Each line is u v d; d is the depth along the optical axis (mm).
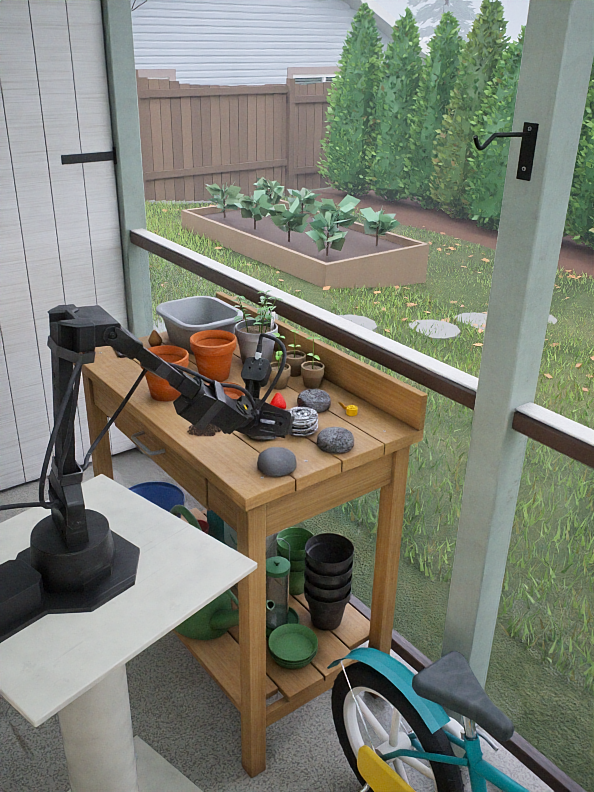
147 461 3214
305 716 2039
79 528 1173
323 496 1661
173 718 2025
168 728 1996
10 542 1317
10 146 2528
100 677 1054
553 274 1480
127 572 1237
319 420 1774
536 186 1372
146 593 1206
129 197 2810
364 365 1847
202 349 1891
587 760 1937
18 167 2567
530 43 1311
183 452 1655
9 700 1017
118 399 1894
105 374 1984
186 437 1689
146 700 2077
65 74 2552
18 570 1168
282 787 1847
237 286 2326
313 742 1965
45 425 2977
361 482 1725
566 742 1985
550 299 1505
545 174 1354
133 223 2857
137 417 1821
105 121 2691
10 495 2963
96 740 1341
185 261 2557
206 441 1674
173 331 2137
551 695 2125
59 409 1015
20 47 2438
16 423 2900
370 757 1645
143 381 1949
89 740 1338
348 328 1961
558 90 1293
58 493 1165
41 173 2621
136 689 2111
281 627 2005
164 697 2088
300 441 1682
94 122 2669
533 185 1377
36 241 2695
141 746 1930
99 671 1059
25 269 2707
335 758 1924
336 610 2011
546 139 1332
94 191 2759
